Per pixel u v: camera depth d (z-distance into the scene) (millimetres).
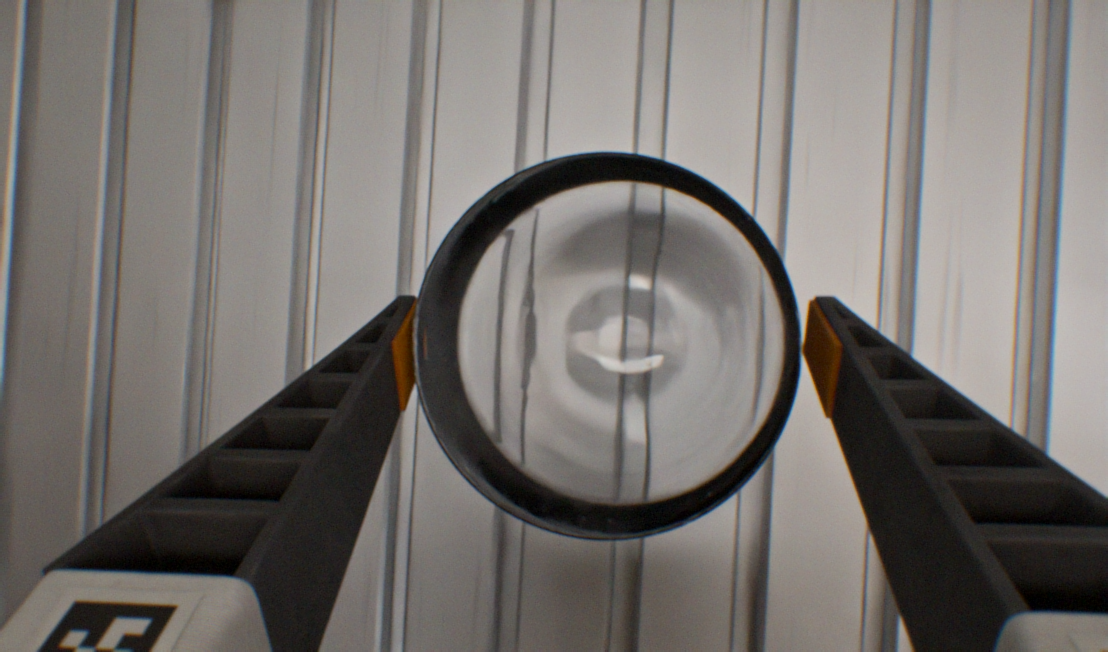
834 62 261
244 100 297
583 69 275
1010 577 98
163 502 109
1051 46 257
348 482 129
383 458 149
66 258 309
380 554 285
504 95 280
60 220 310
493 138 280
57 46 311
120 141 315
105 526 104
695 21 269
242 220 296
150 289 302
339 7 291
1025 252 261
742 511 275
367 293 287
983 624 90
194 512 107
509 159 279
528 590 275
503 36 280
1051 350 249
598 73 274
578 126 275
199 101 300
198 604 91
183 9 302
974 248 253
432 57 297
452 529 280
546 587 274
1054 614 84
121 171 317
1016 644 83
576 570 272
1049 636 82
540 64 290
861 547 257
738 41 266
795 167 262
